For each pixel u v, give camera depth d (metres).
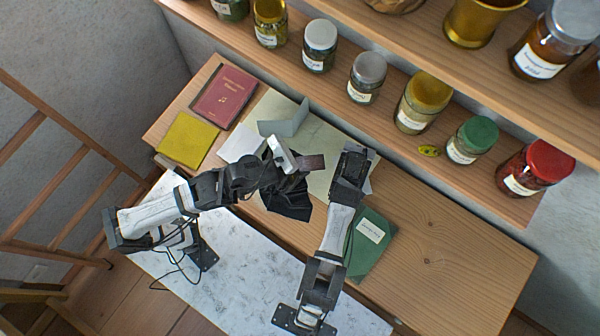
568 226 1.076
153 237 1.033
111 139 1.703
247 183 0.872
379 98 0.930
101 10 1.284
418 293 1.264
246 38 0.976
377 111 0.921
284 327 1.277
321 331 1.273
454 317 1.244
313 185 1.360
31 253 1.443
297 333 1.217
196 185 0.900
